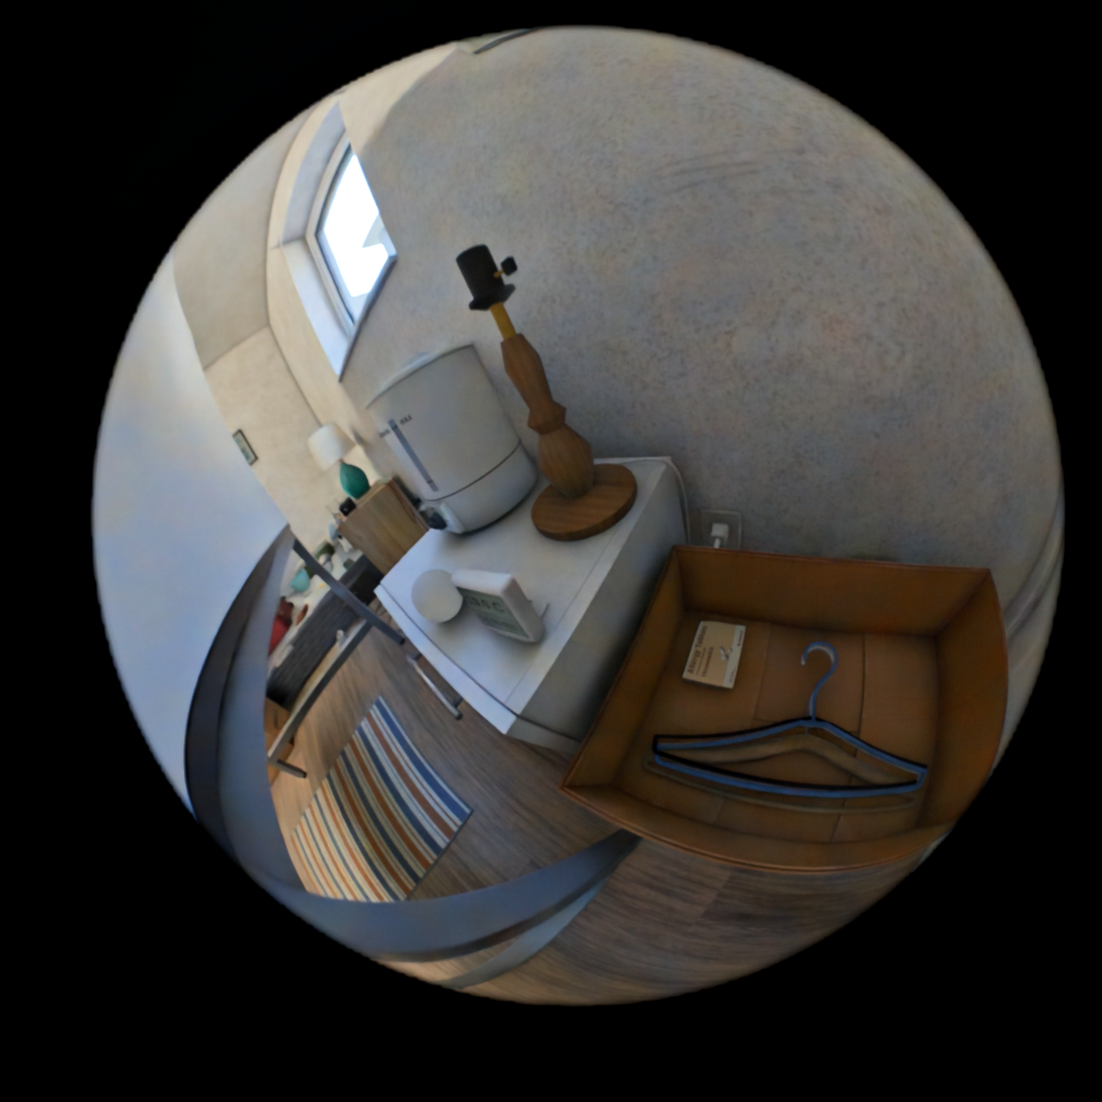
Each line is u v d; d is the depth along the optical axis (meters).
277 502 1.476
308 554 0.744
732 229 0.164
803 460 0.295
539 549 0.328
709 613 0.416
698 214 0.168
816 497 0.313
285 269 0.512
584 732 0.259
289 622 1.107
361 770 0.577
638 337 0.312
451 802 0.483
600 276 0.273
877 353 0.157
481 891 0.072
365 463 1.506
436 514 0.396
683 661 0.377
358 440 1.278
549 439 0.295
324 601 1.199
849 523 0.299
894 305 0.110
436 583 0.260
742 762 0.232
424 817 0.441
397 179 0.204
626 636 0.312
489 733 0.653
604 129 0.115
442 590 0.260
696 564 0.355
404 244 0.323
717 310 0.239
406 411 0.295
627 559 0.292
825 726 0.195
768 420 0.293
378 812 0.442
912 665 0.177
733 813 0.184
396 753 0.633
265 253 0.453
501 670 0.215
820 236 0.117
